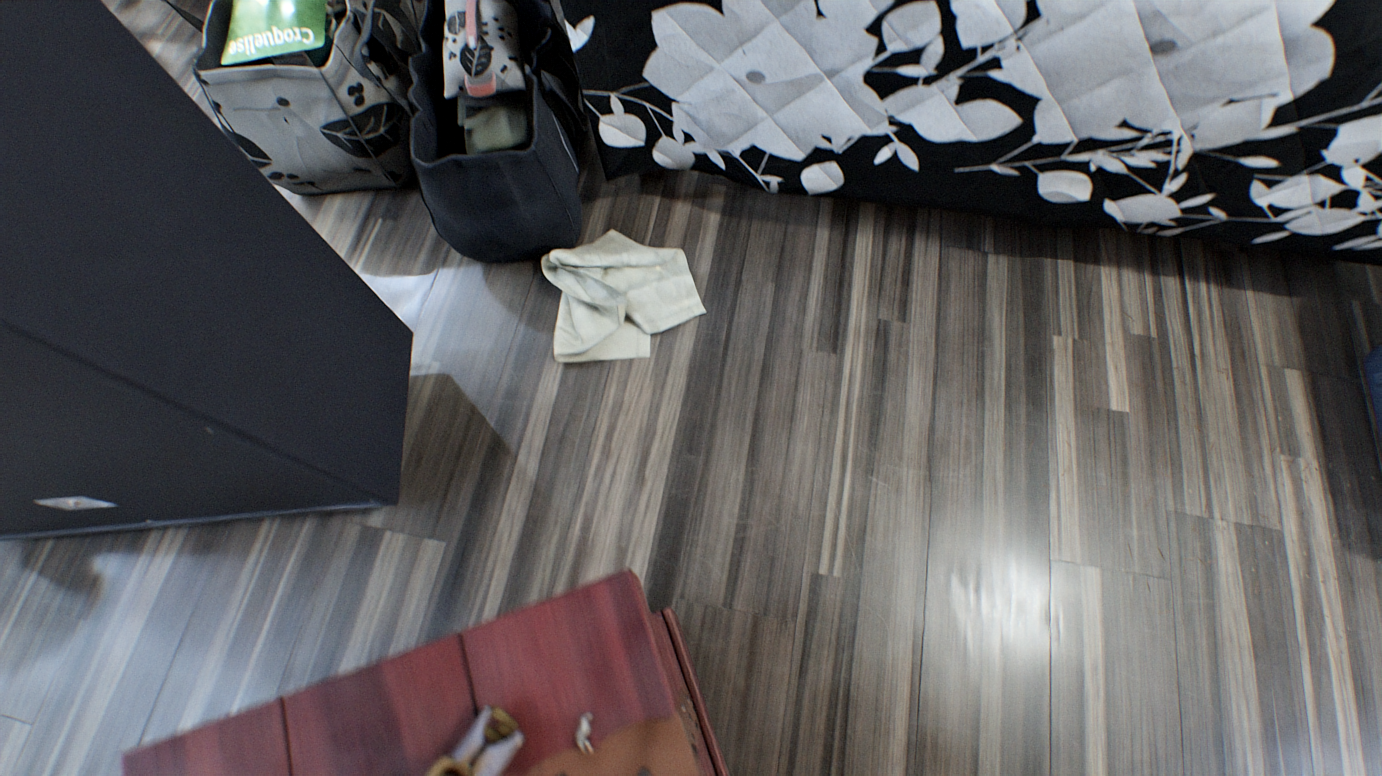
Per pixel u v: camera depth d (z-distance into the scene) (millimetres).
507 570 953
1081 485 978
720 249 1162
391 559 963
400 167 1175
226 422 596
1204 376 1042
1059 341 1073
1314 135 780
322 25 999
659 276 1140
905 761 842
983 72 795
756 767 845
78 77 462
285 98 1006
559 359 1079
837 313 1105
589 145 1266
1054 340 1074
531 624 430
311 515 993
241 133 1051
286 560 966
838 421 1029
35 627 934
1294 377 1037
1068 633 897
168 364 531
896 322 1095
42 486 720
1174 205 933
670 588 937
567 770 394
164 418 575
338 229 1205
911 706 868
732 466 1006
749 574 942
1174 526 950
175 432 608
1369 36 651
